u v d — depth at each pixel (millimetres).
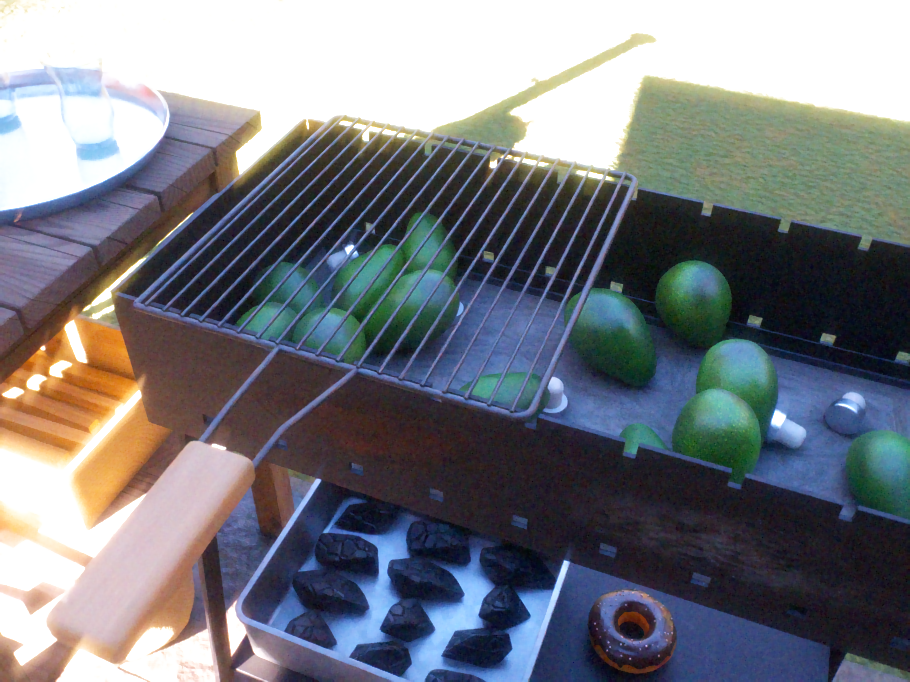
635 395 770
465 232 878
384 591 1094
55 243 761
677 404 762
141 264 681
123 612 421
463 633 1032
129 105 951
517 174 814
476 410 583
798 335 808
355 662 930
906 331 764
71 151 875
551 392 735
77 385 1212
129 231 799
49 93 971
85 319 1177
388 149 851
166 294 720
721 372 688
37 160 861
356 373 586
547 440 575
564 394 769
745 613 609
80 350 1226
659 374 790
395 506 1181
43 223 785
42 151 874
